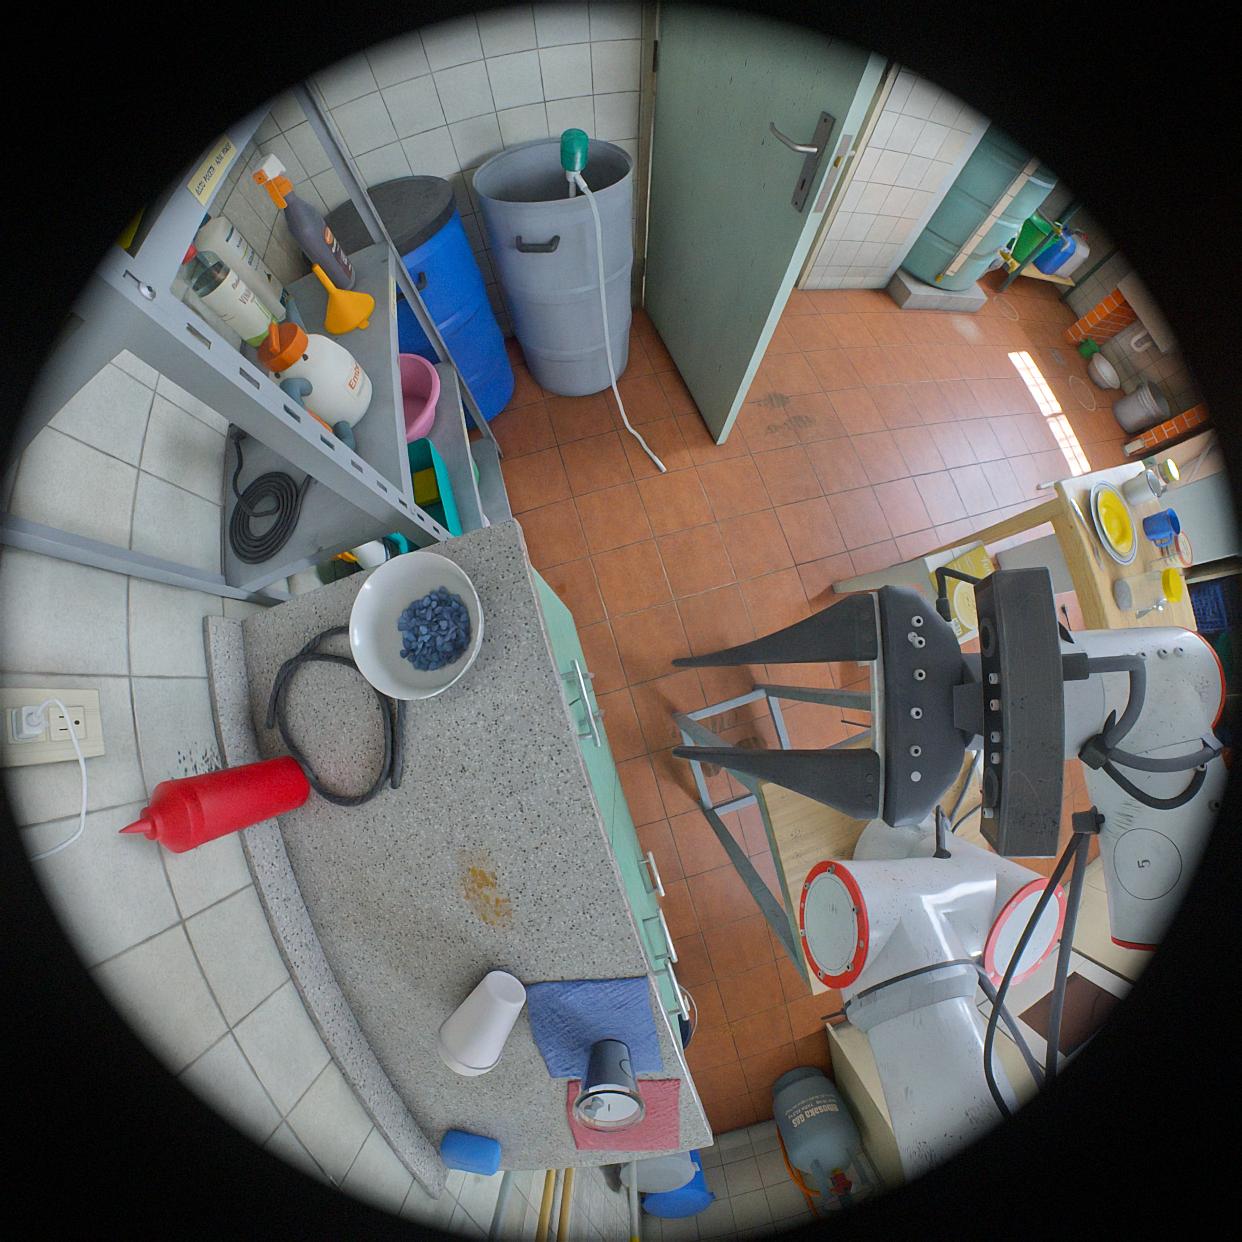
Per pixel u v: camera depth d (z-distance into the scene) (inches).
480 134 27.08
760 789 17.50
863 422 56.97
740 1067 43.38
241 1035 9.56
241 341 20.63
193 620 15.62
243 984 11.11
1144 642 4.88
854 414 57.18
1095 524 23.49
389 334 20.01
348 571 32.36
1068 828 46.73
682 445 56.47
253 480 18.88
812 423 56.91
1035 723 4.33
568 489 55.76
